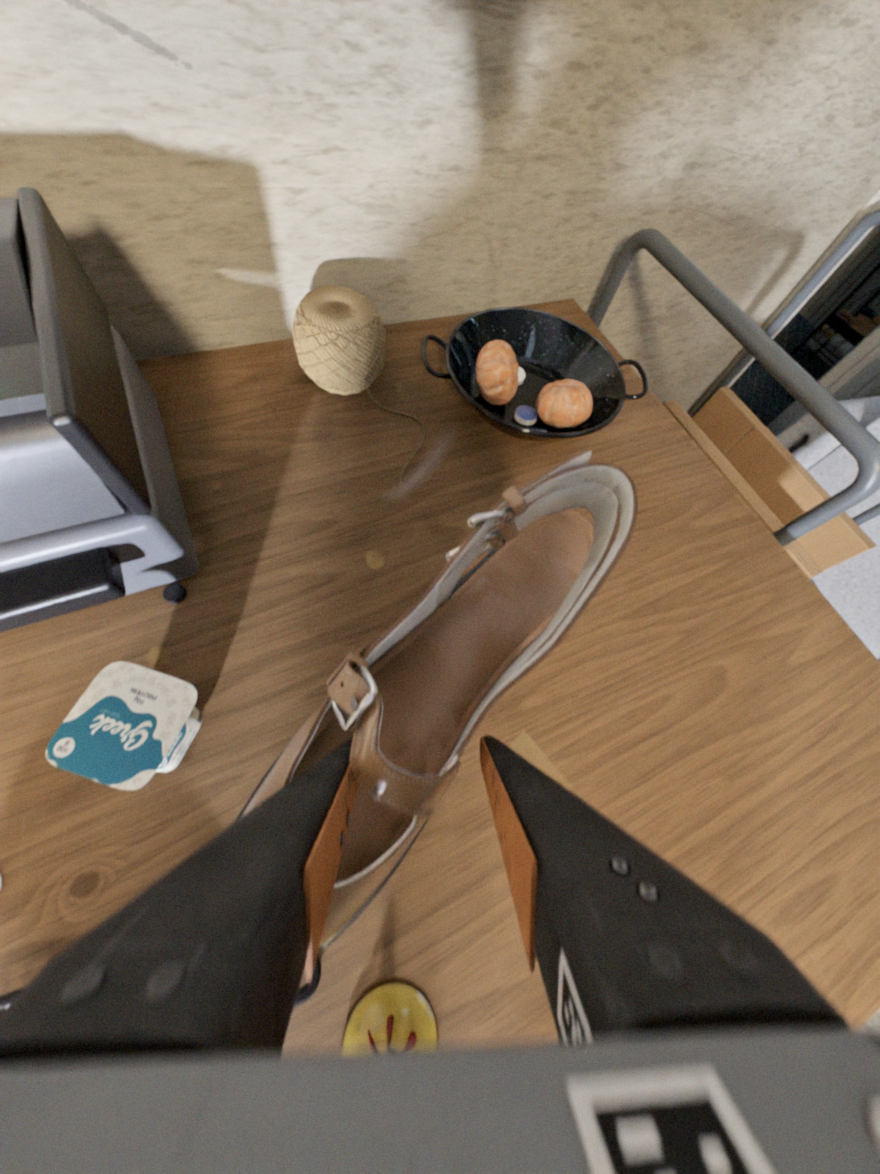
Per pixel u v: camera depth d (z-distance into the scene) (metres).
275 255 0.406
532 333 0.486
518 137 0.405
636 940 0.062
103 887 0.246
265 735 0.293
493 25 0.333
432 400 0.457
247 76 0.304
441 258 0.475
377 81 0.333
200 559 0.341
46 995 0.055
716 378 0.977
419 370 0.475
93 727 0.235
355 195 0.391
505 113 0.385
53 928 0.236
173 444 0.385
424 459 0.420
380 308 0.495
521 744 0.315
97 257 0.354
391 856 0.150
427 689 0.194
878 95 0.525
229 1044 0.052
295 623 0.330
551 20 0.344
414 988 0.245
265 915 0.069
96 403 0.223
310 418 0.422
